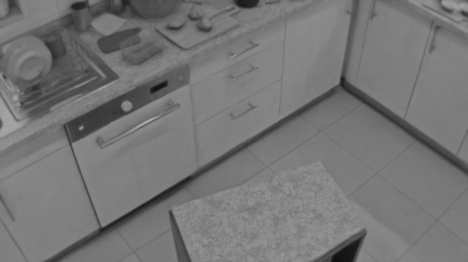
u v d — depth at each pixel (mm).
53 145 1847
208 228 1630
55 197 2008
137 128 2008
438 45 2411
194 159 2504
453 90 2464
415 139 2917
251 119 2669
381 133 2957
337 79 3063
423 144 2885
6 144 1658
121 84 1893
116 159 2116
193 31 2129
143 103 2030
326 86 3018
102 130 1963
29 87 1868
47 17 2134
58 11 2156
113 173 2153
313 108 3124
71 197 2075
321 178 1785
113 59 2015
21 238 1998
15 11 2057
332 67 2937
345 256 1822
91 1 2248
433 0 2379
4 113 1775
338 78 3065
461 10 2316
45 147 1824
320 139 2924
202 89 2259
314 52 2710
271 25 2325
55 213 2060
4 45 2042
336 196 1723
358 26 2817
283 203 1704
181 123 2275
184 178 2541
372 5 2650
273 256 1550
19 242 2002
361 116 3069
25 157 1782
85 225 2242
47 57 1838
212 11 2252
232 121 2562
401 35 2585
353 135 2946
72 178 2016
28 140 1700
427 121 2720
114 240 2412
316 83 2916
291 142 2907
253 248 1573
